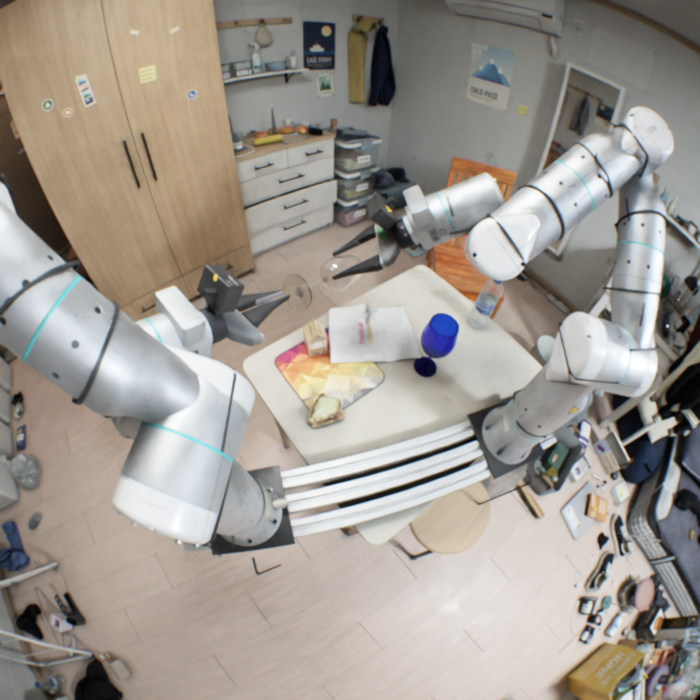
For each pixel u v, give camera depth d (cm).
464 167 133.4
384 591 104.3
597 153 27.8
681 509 69.5
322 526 59.8
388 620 95.9
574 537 101.9
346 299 203.1
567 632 72.0
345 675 80.7
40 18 40.4
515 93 140.0
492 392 80.9
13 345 19.3
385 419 78.3
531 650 72.3
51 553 104.8
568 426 126.0
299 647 90.1
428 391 82.4
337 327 94.8
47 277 20.3
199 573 109.9
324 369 87.6
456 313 98.9
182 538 24.9
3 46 38.2
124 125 103.4
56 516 118.2
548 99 122.7
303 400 82.2
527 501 120.3
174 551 115.4
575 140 118.9
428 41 161.5
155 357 28.4
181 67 97.8
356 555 115.2
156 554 113.7
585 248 160.5
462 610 94.0
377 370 86.8
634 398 108.6
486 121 174.6
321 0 132.0
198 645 88.3
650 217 27.3
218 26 120.7
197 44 92.5
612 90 76.0
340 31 159.2
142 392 26.9
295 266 224.4
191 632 92.0
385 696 72.0
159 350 29.4
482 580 101.1
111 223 133.3
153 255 162.3
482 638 83.3
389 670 80.6
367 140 196.2
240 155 167.5
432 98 199.2
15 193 188.8
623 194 31.7
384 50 176.6
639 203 28.5
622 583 76.8
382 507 62.2
